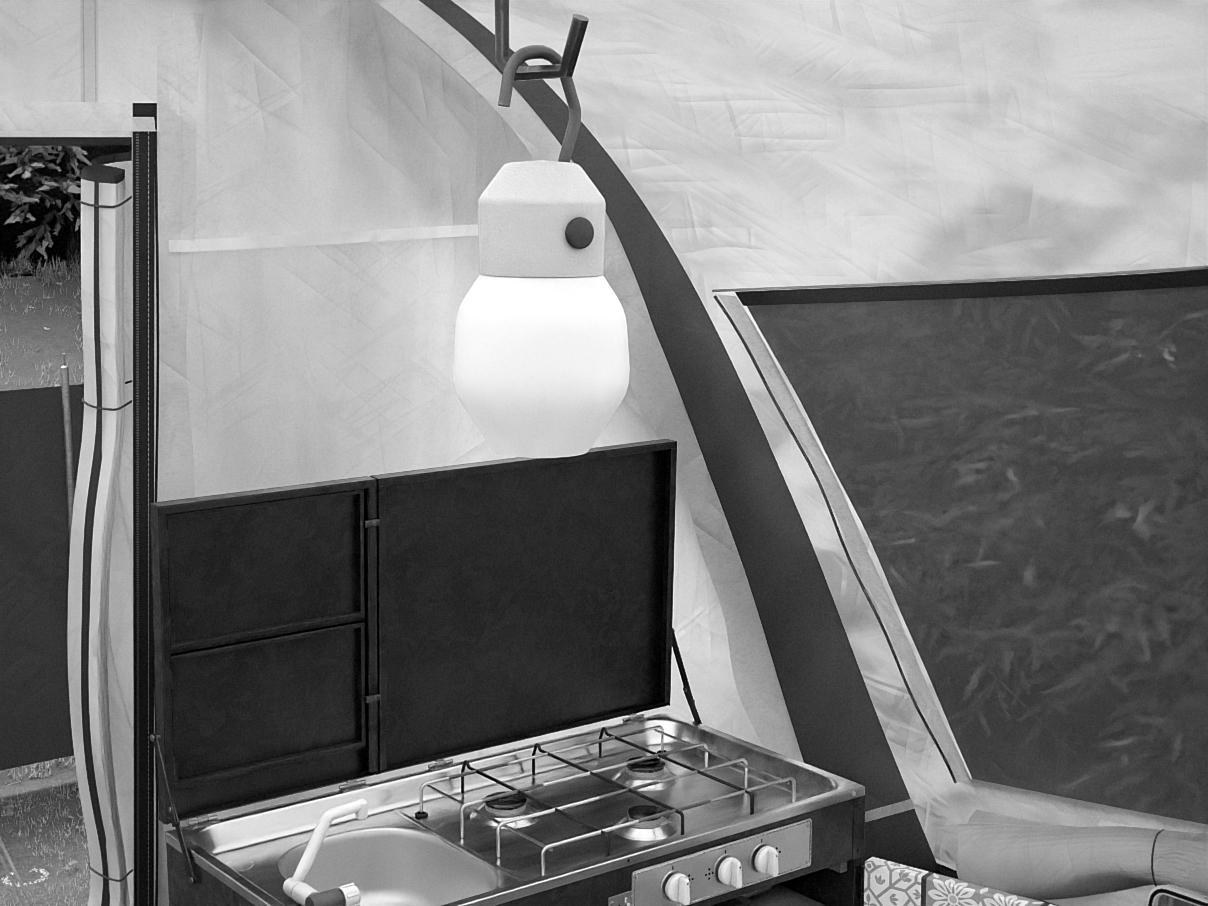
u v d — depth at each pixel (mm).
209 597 2312
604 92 2652
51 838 4943
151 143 2359
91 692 2499
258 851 2333
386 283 2629
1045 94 2168
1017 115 2231
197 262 2442
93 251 2388
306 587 2395
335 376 2619
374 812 2465
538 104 2709
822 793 2501
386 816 2454
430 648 2536
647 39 2438
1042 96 2174
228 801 2381
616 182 2829
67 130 2287
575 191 584
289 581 2378
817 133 2475
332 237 2550
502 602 2598
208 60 2385
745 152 2608
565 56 575
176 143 2382
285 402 2572
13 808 5169
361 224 2583
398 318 2652
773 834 2373
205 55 2381
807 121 2460
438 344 2703
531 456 596
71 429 5278
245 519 2325
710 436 3071
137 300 2397
